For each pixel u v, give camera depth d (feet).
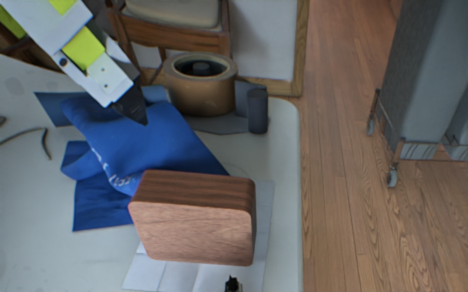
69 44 0.821
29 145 1.388
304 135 6.145
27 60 6.359
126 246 1.130
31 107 1.537
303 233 4.697
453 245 4.821
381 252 4.617
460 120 5.084
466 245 4.846
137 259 1.099
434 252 4.706
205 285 1.064
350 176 5.555
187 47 4.822
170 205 0.923
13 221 1.147
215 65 1.660
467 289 4.367
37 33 0.800
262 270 1.121
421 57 4.252
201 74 1.583
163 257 1.092
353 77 7.791
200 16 4.737
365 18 10.304
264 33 6.115
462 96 4.612
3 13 0.901
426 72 4.280
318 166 5.635
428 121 4.806
